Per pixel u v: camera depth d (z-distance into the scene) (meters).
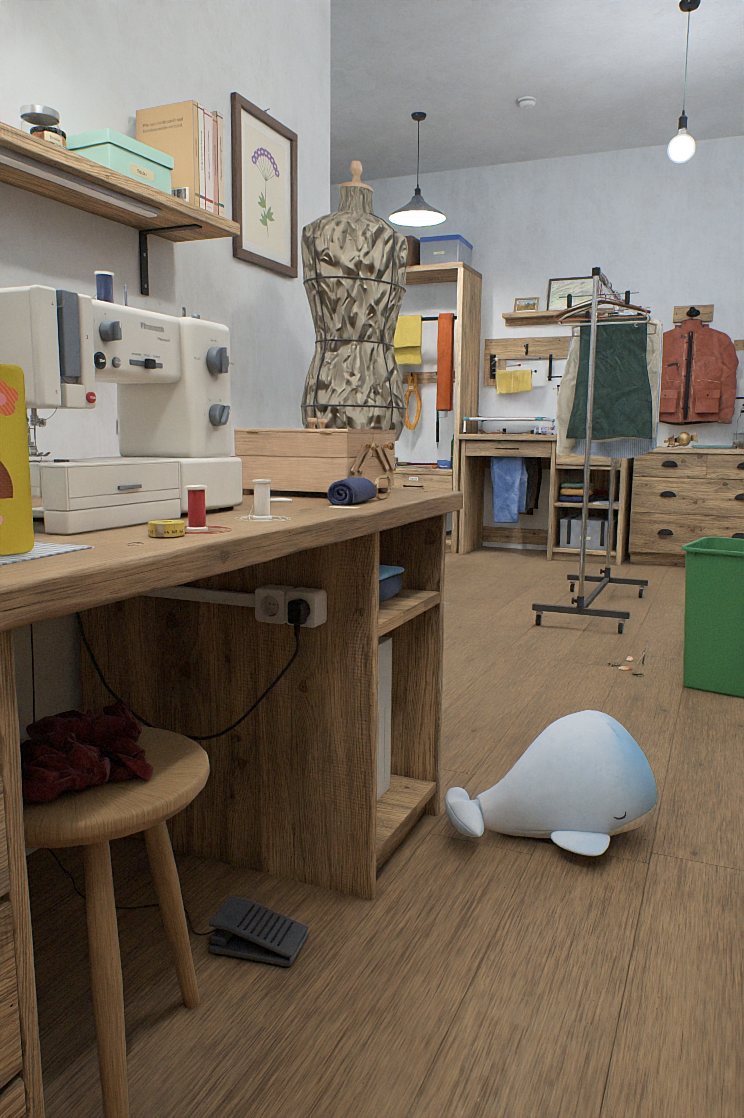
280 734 1.577
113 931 0.957
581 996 1.284
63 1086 1.095
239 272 2.264
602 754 1.697
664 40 4.106
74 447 1.740
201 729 1.652
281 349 2.503
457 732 2.426
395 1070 1.130
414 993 1.288
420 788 1.841
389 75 4.551
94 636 1.731
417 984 1.309
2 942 0.721
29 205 1.584
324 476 1.557
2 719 0.707
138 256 1.881
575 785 1.691
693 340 5.533
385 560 1.851
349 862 1.555
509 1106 1.070
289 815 1.595
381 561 1.855
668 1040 1.190
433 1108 1.066
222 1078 1.113
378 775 1.769
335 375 2.087
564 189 5.883
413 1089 1.097
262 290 2.380
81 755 0.967
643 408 4.030
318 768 1.553
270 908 1.517
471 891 1.579
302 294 2.598
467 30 4.031
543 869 1.662
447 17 3.906
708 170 5.500
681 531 5.466
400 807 1.746
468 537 6.122
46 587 0.703
